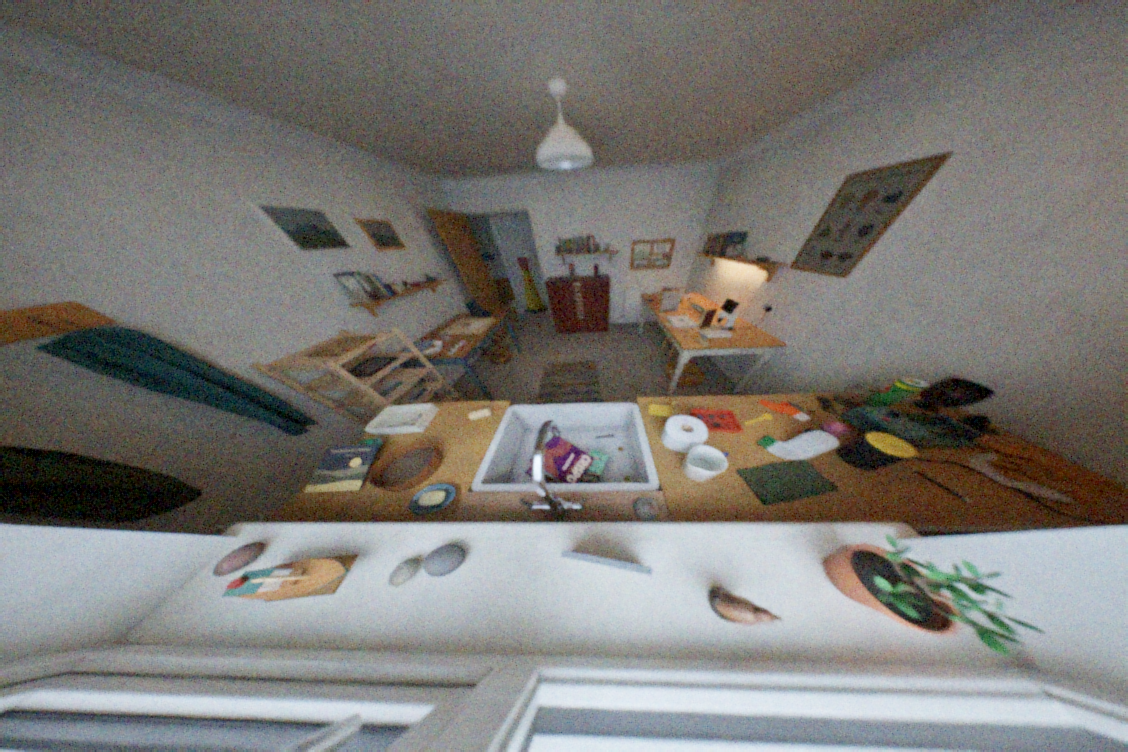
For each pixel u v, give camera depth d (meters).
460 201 2.608
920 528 0.467
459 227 2.553
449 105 1.096
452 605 0.372
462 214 2.640
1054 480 0.602
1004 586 0.309
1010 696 0.254
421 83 0.933
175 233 0.884
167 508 0.799
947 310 0.890
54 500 0.634
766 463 0.700
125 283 0.785
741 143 1.842
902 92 0.987
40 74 0.676
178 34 0.668
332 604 0.380
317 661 0.299
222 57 0.755
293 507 0.652
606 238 2.902
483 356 3.081
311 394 1.240
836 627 0.333
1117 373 0.604
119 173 0.784
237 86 0.891
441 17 0.661
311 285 1.302
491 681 0.254
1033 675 0.276
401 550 0.442
